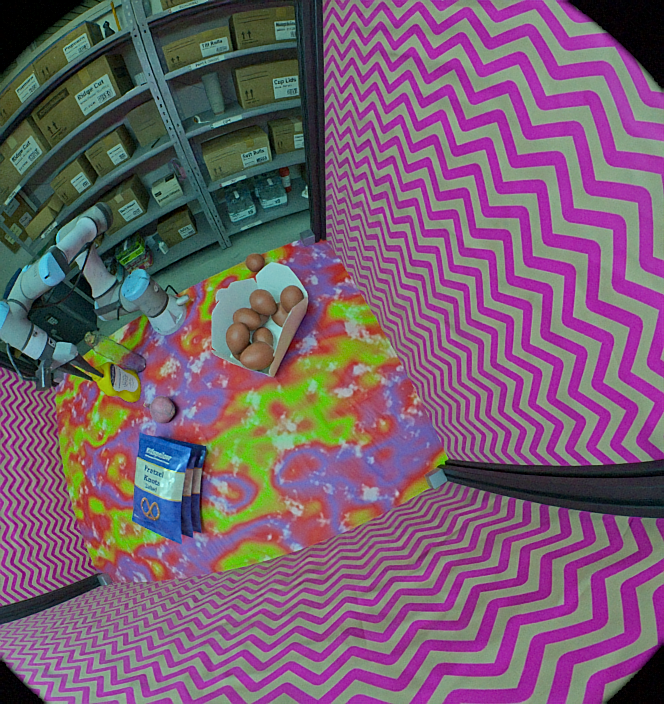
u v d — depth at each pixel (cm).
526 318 22.1
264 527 52.1
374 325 67.1
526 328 22.6
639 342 8.9
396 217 37.1
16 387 40.7
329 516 53.0
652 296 6.6
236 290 57.7
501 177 16.1
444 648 10.3
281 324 63.2
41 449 45.7
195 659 13.9
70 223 31.2
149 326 68.5
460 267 29.3
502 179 16.1
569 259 13.8
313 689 9.4
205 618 25.2
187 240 154.8
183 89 69.5
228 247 167.2
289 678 11.3
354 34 13.9
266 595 31.6
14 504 24.4
